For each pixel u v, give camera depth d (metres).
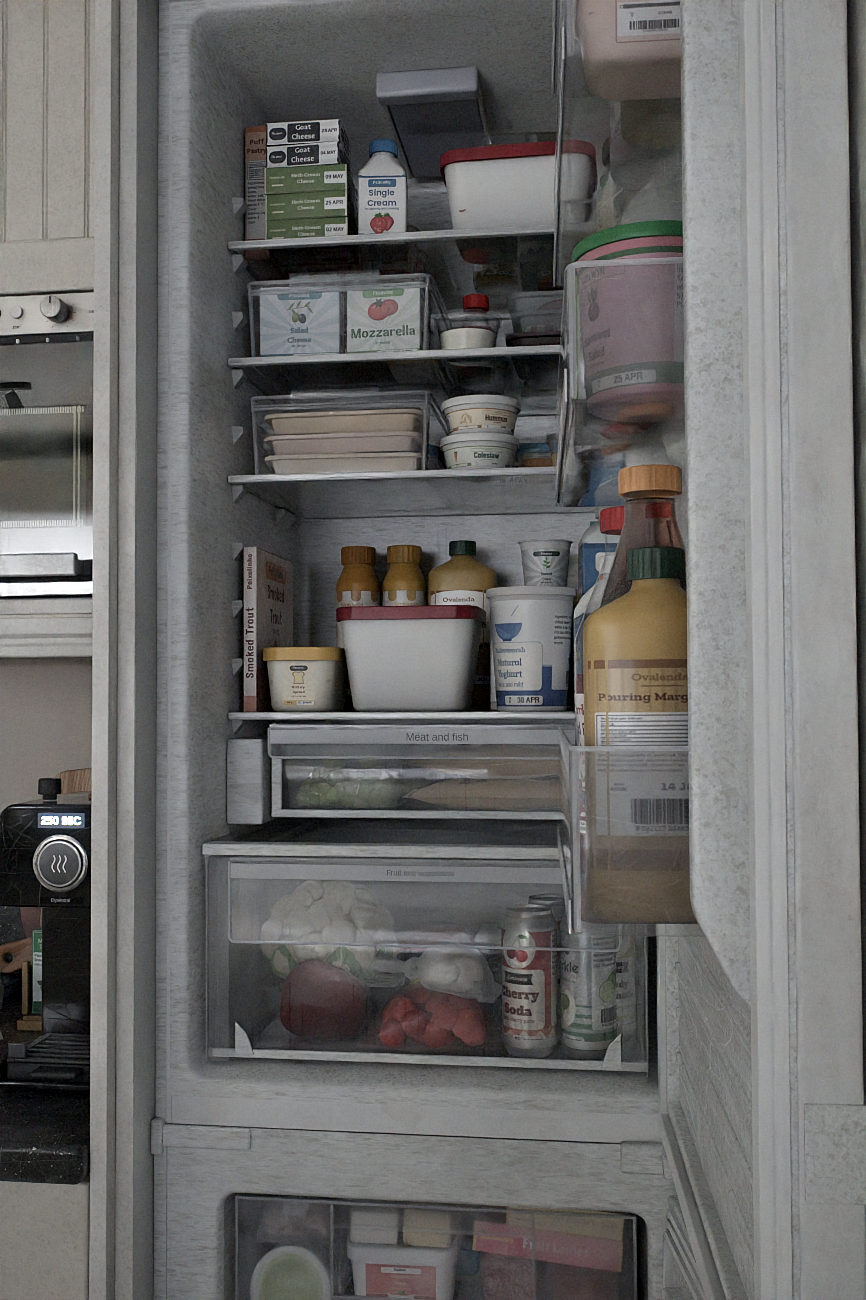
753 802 0.624
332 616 1.674
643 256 0.708
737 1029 0.778
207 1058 1.270
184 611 1.256
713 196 0.670
